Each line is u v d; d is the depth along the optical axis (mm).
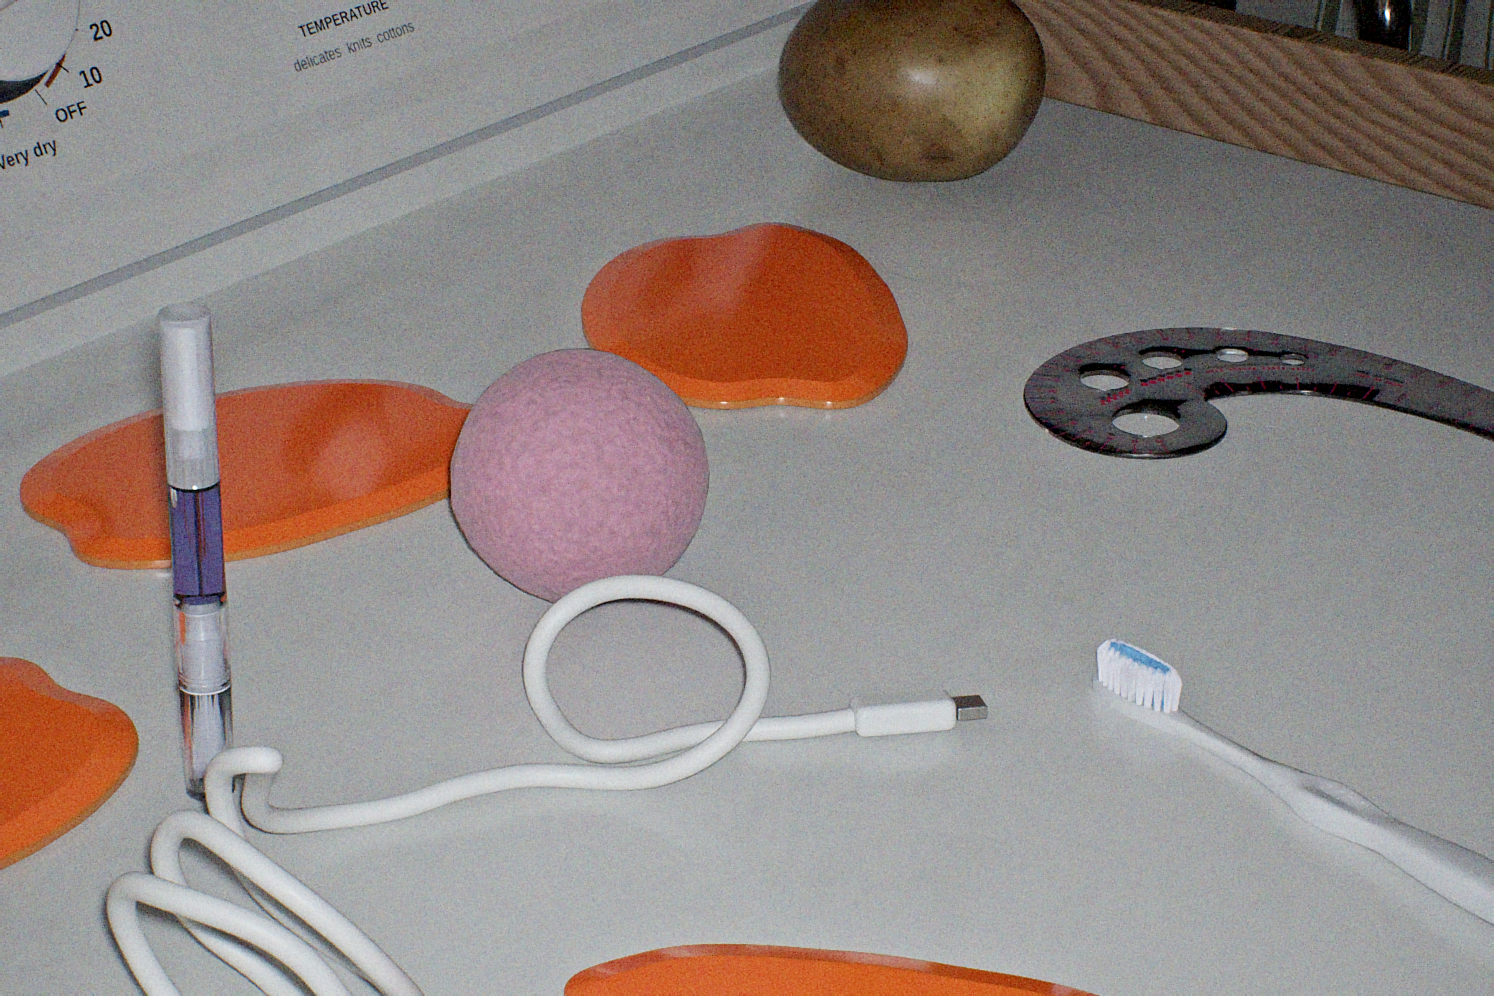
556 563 967
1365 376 1141
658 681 960
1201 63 1640
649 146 1327
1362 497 1067
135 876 757
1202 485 1073
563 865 876
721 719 941
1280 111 1623
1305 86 1610
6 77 1116
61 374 1135
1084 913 859
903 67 1244
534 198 1278
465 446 977
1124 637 985
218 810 826
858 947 845
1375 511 1058
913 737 934
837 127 1262
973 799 906
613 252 1233
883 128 1254
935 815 899
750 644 914
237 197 1194
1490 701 956
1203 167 1315
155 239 1170
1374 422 1115
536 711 933
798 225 1258
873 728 929
